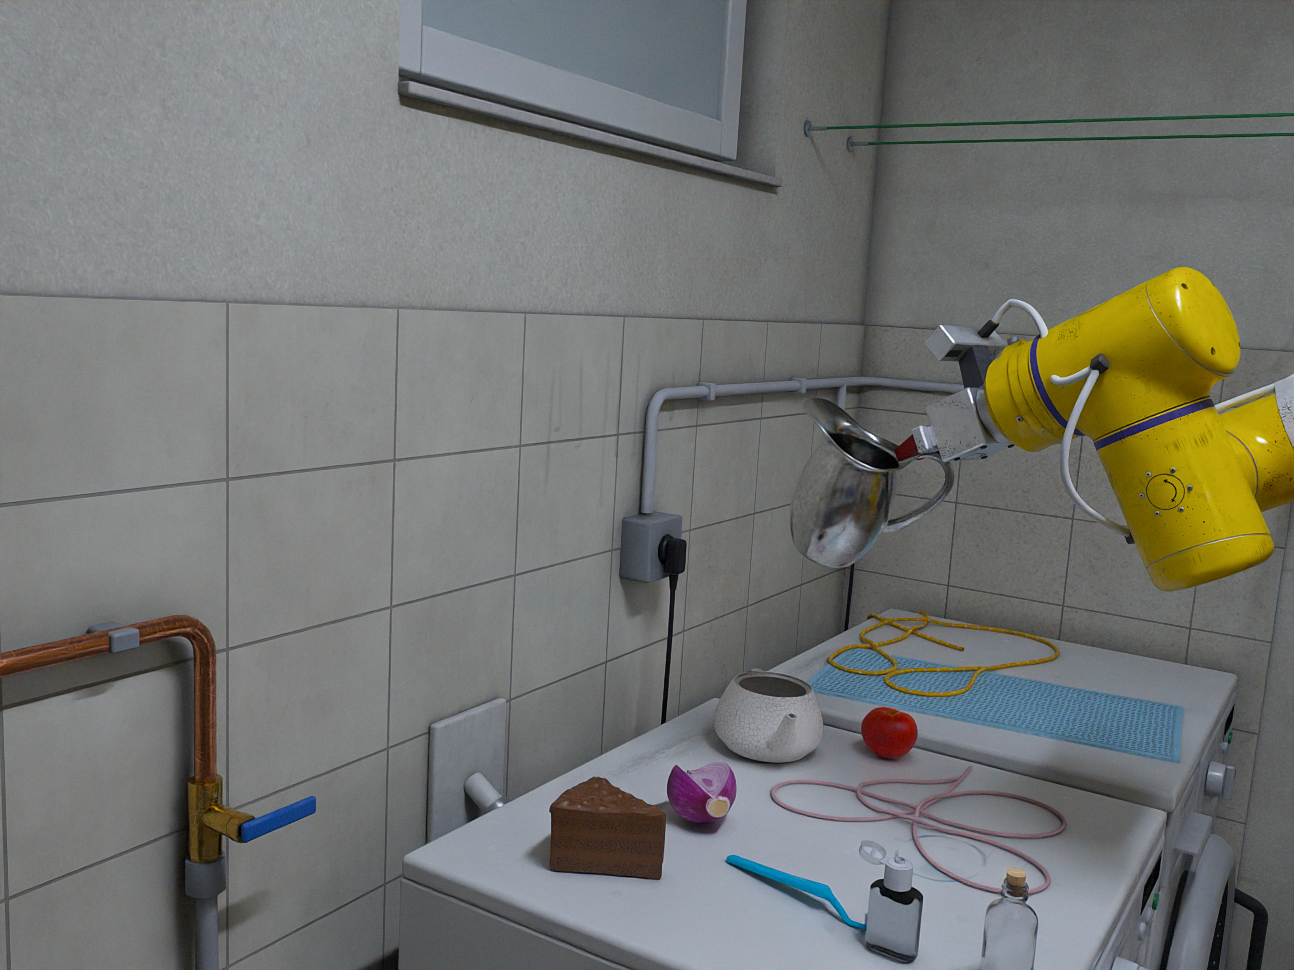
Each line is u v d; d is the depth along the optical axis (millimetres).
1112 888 1126
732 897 1068
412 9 1201
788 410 1939
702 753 1406
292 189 1045
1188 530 971
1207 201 1854
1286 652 1861
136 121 911
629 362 1523
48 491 884
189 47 941
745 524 1862
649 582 1550
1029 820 1269
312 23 1039
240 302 1008
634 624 1619
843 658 1812
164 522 972
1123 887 1131
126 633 918
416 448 1212
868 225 2131
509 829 1178
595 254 1440
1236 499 969
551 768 1495
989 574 2093
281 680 1100
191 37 942
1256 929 1793
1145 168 1896
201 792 1002
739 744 1374
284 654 1099
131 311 922
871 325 2161
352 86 1086
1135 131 1898
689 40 1665
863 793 1311
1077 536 2006
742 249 1749
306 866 1159
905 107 2091
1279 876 1900
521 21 1361
